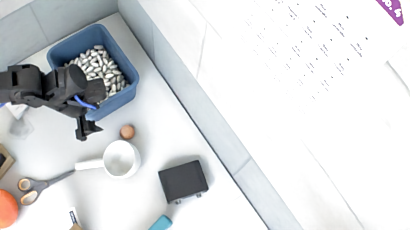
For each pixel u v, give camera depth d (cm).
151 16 77.4
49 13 86.1
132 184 83.8
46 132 86.0
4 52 85.4
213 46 55.5
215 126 78.4
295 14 32.5
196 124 93.1
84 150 85.6
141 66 98.6
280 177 59.5
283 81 41.8
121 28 103.6
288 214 65.6
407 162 28.1
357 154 35.4
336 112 35.3
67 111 63.1
